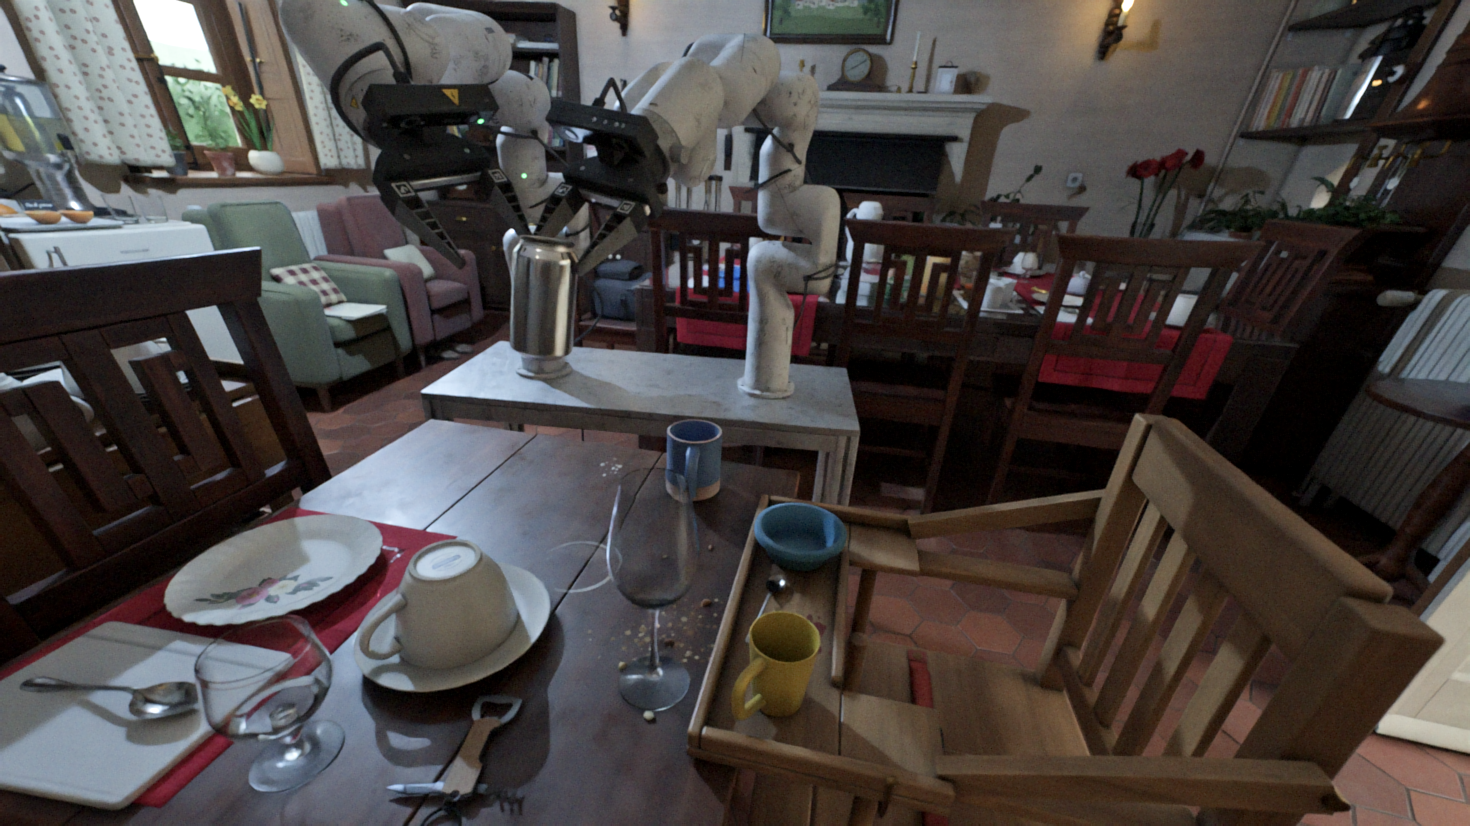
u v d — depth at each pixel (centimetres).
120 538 75.4
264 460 106.8
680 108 65.1
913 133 364.8
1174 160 334.4
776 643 56.6
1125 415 203.4
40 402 68.6
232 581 68.1
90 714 52.7
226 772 49.2
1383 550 177.4
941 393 214.6
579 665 60.3
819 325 213.5
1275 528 45.6
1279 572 44.7
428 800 47.4
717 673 56.0
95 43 237.9
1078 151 369.4
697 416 116.3
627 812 47.2
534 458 99.1
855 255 184.8
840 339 200.7
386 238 342.7
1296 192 343.7
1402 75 250.3
